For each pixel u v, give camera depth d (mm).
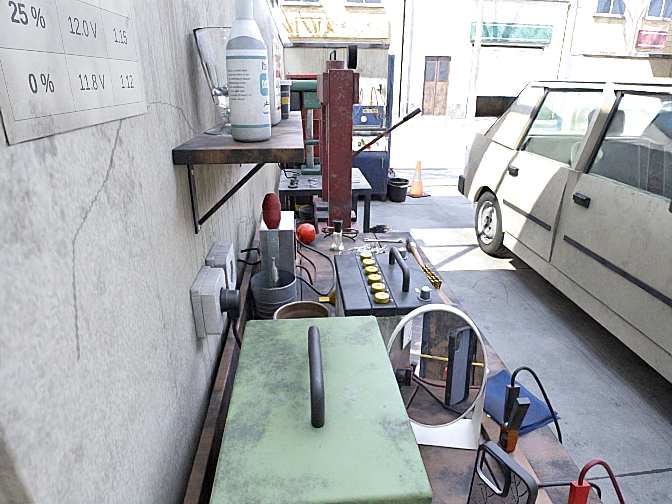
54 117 274
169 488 487
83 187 315
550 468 619
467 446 658
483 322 2611
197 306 619
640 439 1734
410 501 353
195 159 542
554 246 2608
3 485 233
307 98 2635
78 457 294
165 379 490
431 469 621
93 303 326
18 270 238
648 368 2177
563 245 2484
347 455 390
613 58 5251
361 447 399
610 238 2088
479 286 3070
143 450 414
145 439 421
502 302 2848
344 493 353
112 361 355
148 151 456
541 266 2760
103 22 346
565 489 586
